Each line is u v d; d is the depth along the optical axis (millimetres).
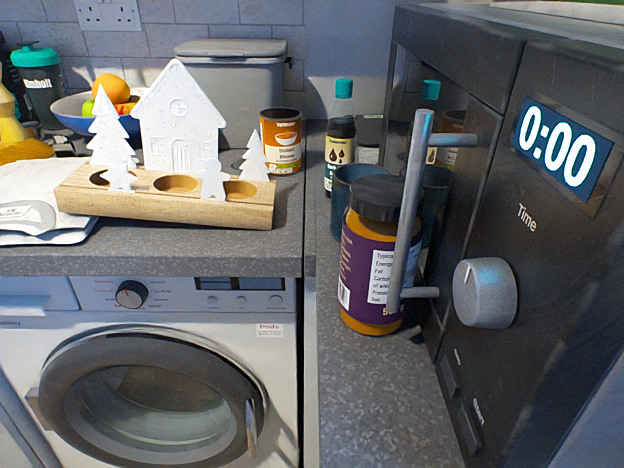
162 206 547
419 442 313
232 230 575
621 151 143
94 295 666
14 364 767
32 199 593
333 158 612
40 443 910
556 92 181
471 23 283
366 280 364
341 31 935
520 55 216
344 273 384
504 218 228
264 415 821
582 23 270
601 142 152
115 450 872
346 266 376
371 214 333
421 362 379
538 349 194
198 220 561
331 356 384
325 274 491
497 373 235
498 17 309
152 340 693
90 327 713
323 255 526
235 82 769
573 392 195
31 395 779
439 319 339
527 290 204
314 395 726
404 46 473
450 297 315
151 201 543
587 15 292
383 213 327
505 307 212
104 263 528
